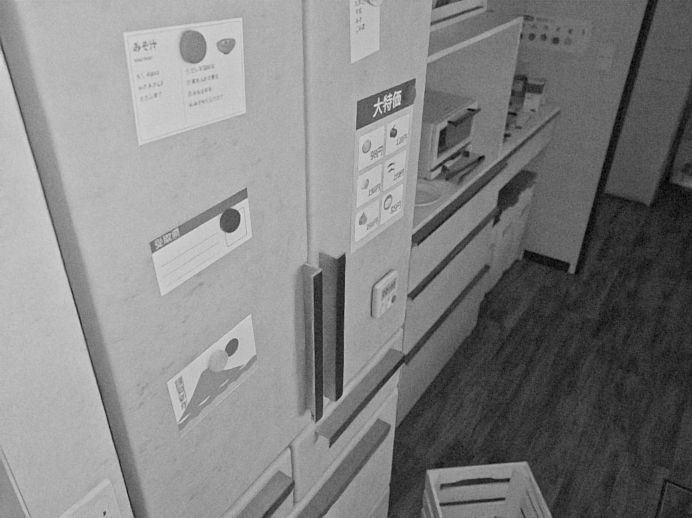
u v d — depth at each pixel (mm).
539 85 2716
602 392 2490
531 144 2711
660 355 2695
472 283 2461
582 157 2956
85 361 604
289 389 951
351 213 943
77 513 653
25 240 509
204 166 636
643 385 2529
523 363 2635
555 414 2381
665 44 3500
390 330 1243
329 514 1274
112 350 613
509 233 2978
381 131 940
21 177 489
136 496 754
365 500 1452
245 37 628
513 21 1991
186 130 598
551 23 2764
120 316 602
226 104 634
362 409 1153
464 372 2580
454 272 2240
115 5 493
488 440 2264
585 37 2709
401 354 1262
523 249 3335
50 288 544
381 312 1124
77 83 486
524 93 2892
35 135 504
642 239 3590
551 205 3158
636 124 3773
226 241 704
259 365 852
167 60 553
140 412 672
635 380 2554
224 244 702
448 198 2009
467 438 2270
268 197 747
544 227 3235
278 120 717
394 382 1365
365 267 1047
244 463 903
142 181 572
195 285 683
